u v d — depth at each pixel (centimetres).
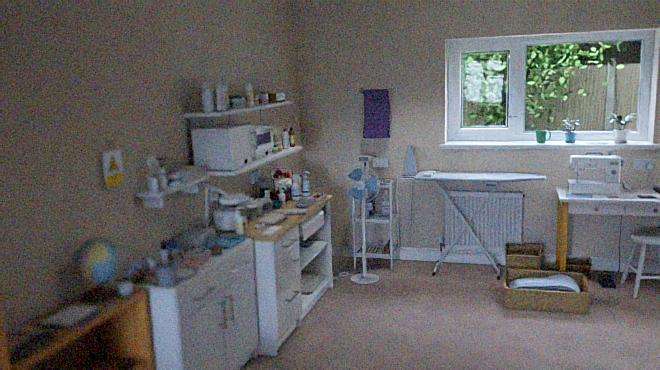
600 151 508.5
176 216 369.4
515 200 527.6
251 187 475.4
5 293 245.2
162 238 355.0
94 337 294.3
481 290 489.4
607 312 437.6
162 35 350.4
